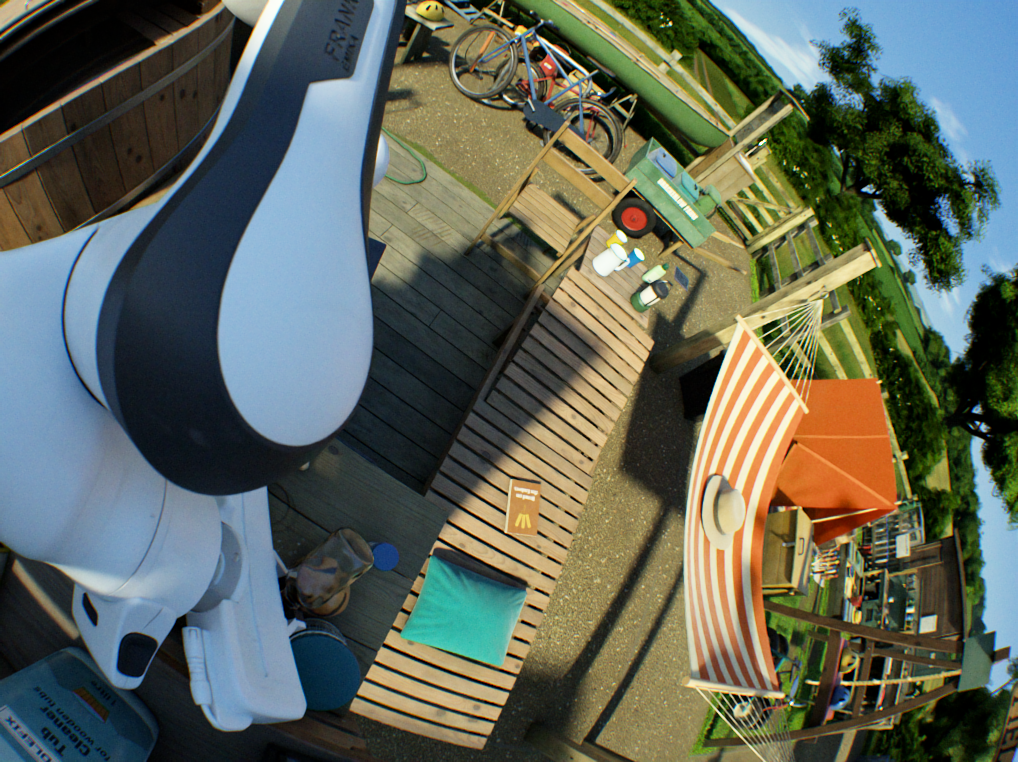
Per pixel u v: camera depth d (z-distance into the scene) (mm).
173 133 870
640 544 2007
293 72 79
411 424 1610
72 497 74
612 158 2737
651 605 1897
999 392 5942
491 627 1058
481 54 2745
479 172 2420
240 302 73
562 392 1575
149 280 60
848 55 8241
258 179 77
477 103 2762
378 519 614
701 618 1018
